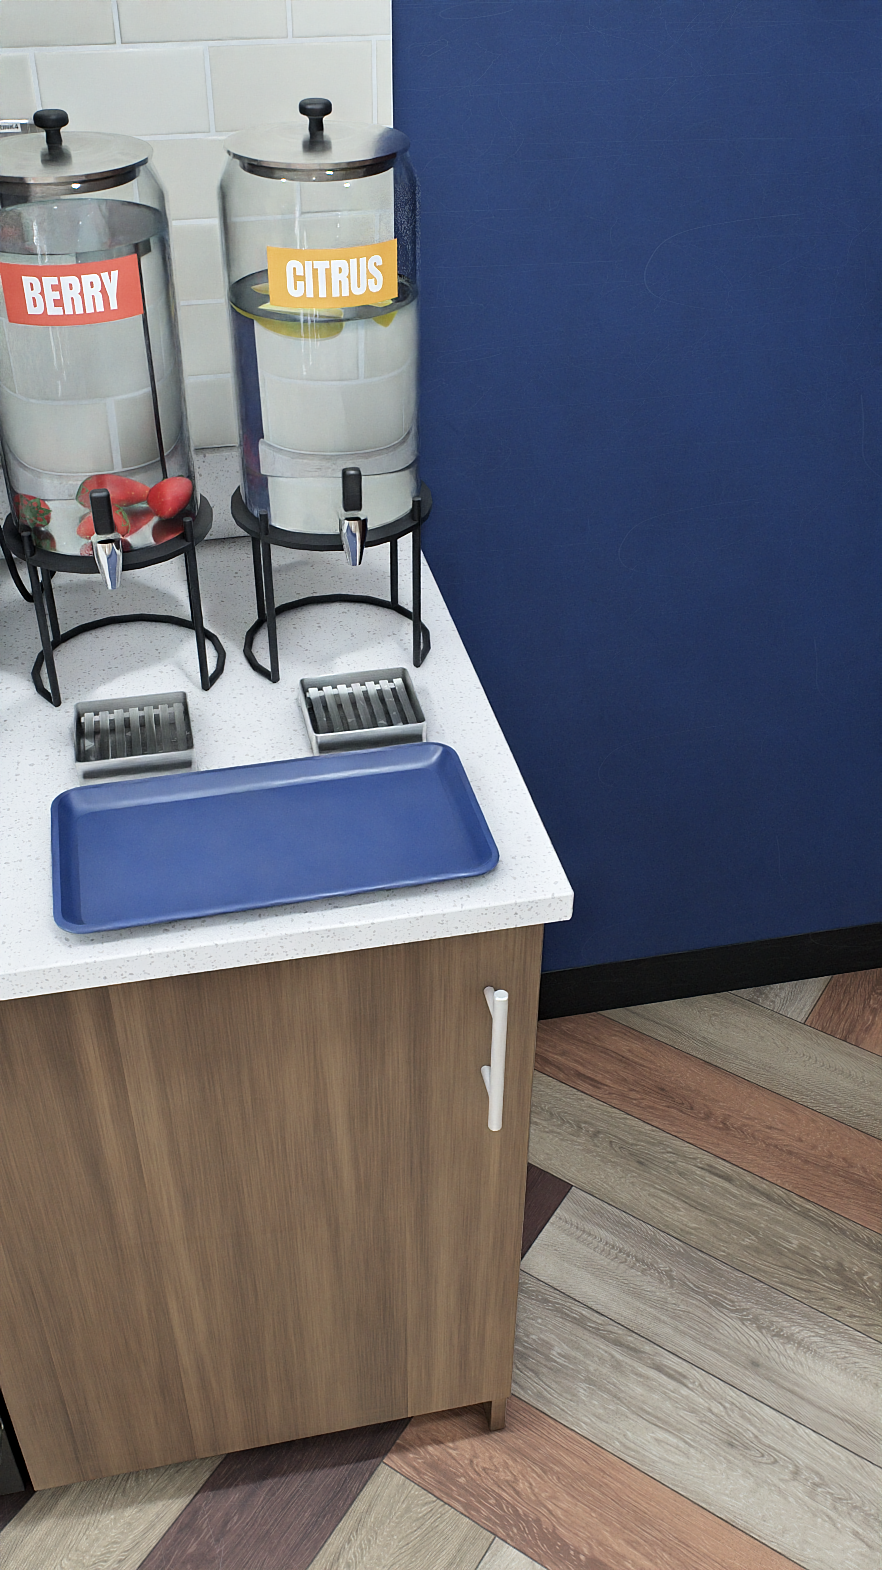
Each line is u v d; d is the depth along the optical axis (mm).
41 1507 1567
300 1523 1554
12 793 1186
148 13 1258
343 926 1059
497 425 1570
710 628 1795
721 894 2085
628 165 1432
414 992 1155
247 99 1316
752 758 1940
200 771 1182
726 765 1937
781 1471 1601
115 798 1167
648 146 1425
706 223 1484
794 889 2111
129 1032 1116
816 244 1522
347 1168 1271
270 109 1325
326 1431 1527
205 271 1400
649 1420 1650
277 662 1308
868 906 2168
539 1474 1598
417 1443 1627
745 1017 2167
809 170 1473
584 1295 1782
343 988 1136
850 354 1608
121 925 1030
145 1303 1327
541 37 1344
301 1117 1217
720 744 1913
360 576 1491
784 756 1950
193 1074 1158
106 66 1276
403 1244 1356
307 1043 1165
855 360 1614
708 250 1502
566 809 1925
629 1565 1519
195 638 1389
